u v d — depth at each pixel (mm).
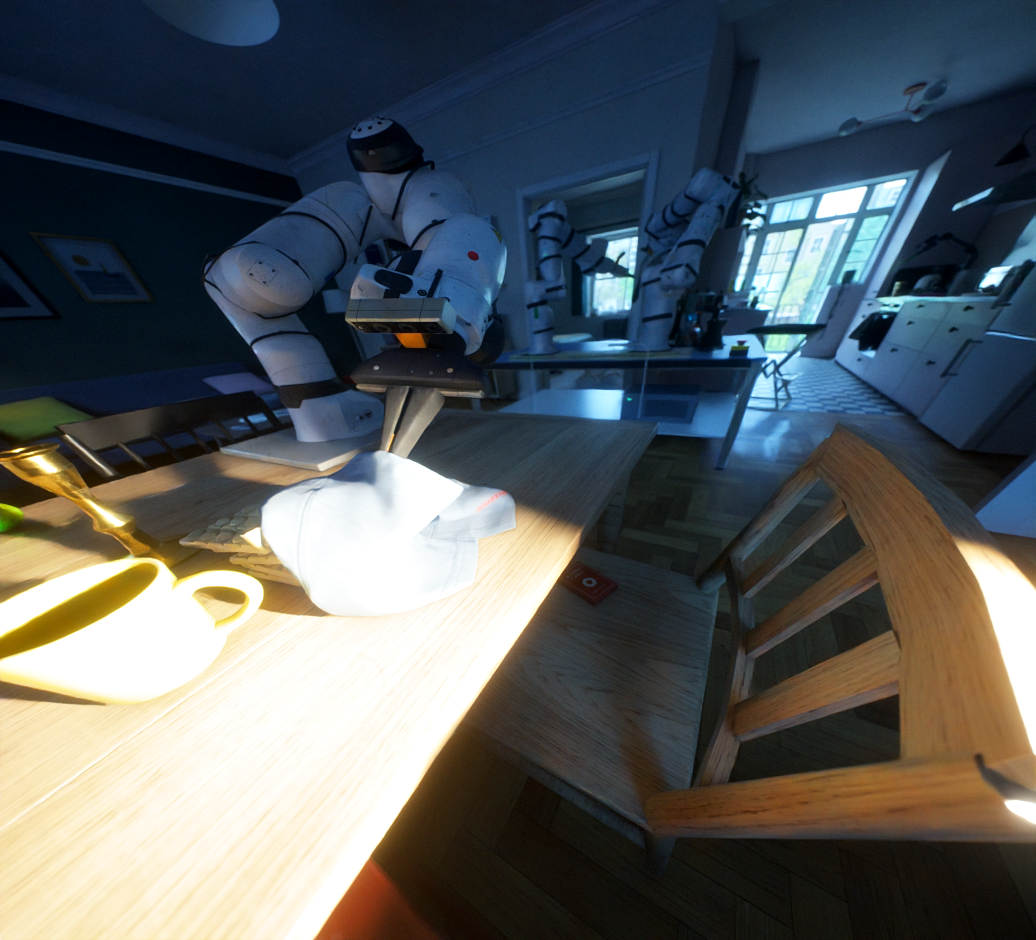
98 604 226
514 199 2607
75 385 2400
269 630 264
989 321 1818
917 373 2350
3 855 156
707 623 519
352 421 684
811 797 159
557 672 466
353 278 3768
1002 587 147
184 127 2564
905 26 2153
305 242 524
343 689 216
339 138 2841
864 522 273
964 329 2000
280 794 169
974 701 123
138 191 2534
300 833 155
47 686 176
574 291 5630
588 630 524
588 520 371
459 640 243
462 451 600
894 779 129
